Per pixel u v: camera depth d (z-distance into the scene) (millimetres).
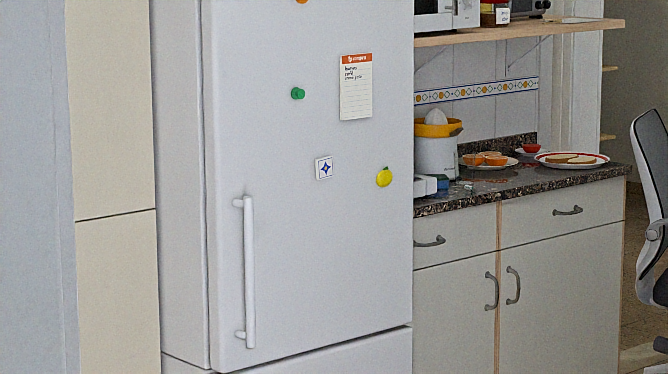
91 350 3151
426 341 3960
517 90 4647
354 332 3367
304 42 3132
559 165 4355
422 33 3925
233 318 3113
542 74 4707
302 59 3136
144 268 3214
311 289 3254
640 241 7246
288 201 3169
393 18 3301
